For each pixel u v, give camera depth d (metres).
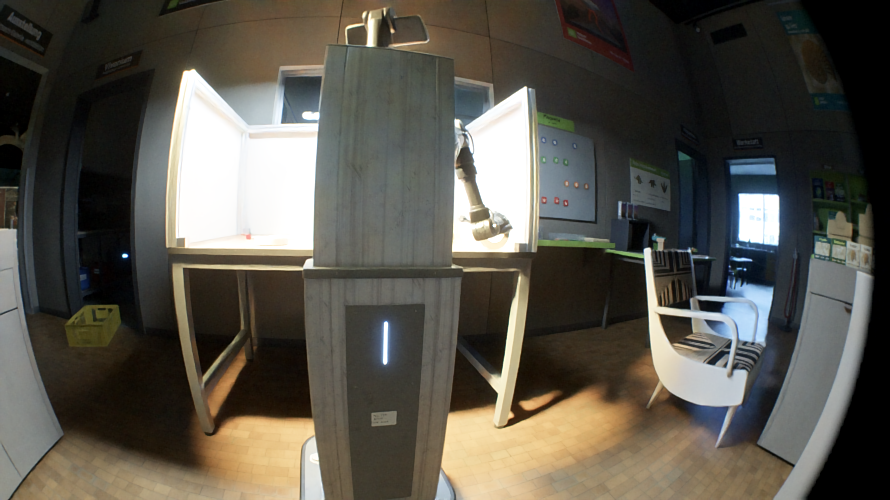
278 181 1.799
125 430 0.842
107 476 0.536
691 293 1.330
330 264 0.499
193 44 1.737
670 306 2.804
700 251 3.018
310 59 1.932
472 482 0.913
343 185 0.490
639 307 2.679
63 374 0.972
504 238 1.213
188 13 1.671
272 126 1.717
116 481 0.541
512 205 1.338
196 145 1.099
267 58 1.875
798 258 1.188
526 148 1.138
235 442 1.032
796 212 1.198
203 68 1.789
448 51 2.085
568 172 2.331
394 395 0.528
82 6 1.205
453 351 0.545
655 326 1.179
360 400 0.516
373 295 0.504
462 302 2.296
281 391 1.520
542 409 1.367
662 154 2.572
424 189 0.519
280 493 0.804
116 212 3.068
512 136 1.305
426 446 0.561
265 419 1.244
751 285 3.709
